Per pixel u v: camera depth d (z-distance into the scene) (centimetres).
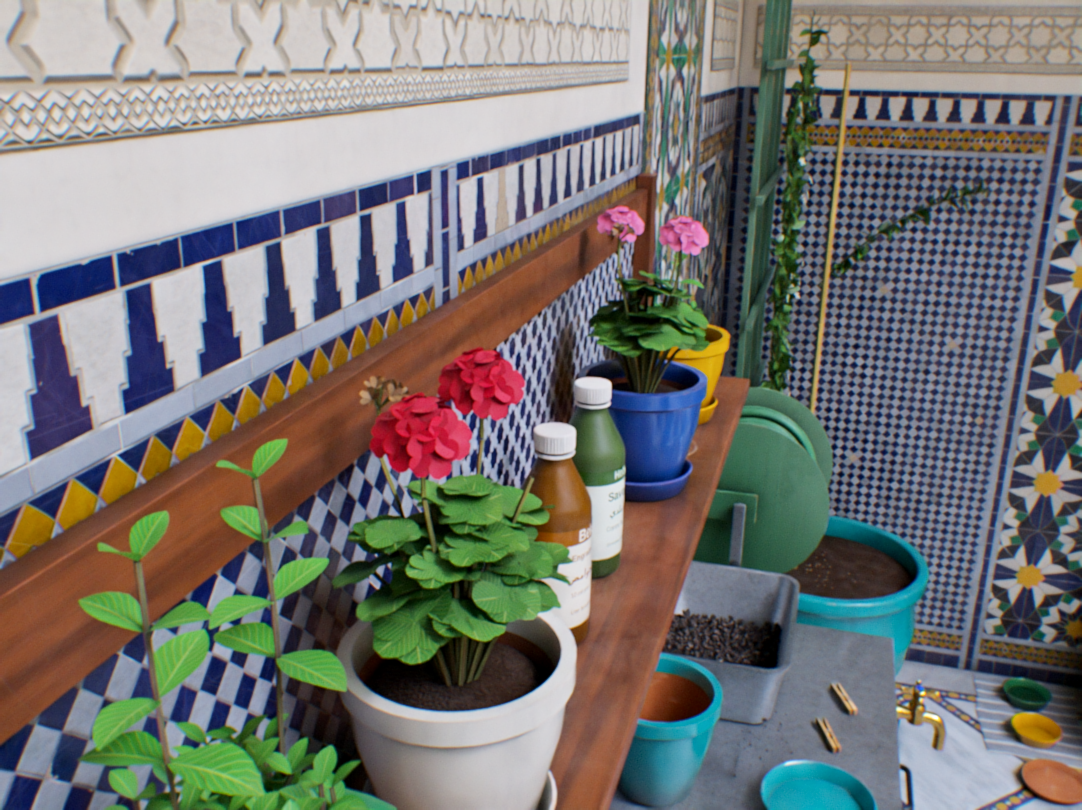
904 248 286.7
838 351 300.7
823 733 152.2
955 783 270.7
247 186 57.4
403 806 64.7
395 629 60.5
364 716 62.2
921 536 311.2
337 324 68.9
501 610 60.9
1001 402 292.4
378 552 63.2
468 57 86.7
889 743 151.2
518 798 65.4
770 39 217.2
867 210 286.2
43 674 42.7
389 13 71.5
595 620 98.0
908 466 305.6
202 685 57.8
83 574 44.5
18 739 44.4
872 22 271.2
